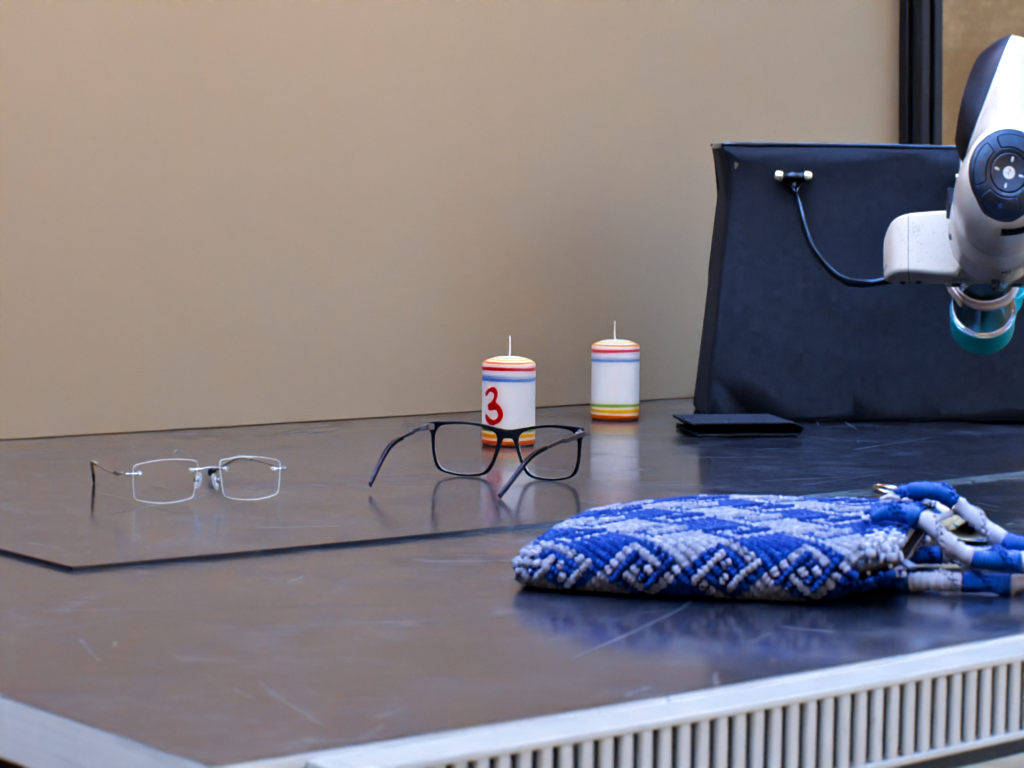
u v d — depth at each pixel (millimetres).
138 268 2585
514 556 1770
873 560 1568
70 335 2537
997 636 1460
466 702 1271
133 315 2583
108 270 2562
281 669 1349
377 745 1180
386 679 1327
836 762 1336
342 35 2735
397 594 1601
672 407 2942
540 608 1555
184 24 2608
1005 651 1431
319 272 2727
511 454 2399
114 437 2534
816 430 2652
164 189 2601
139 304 2587
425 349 2820
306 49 2706
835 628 1489
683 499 1789
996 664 1411
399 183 2790
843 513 1689
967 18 6484
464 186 2847
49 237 2518
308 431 2622
